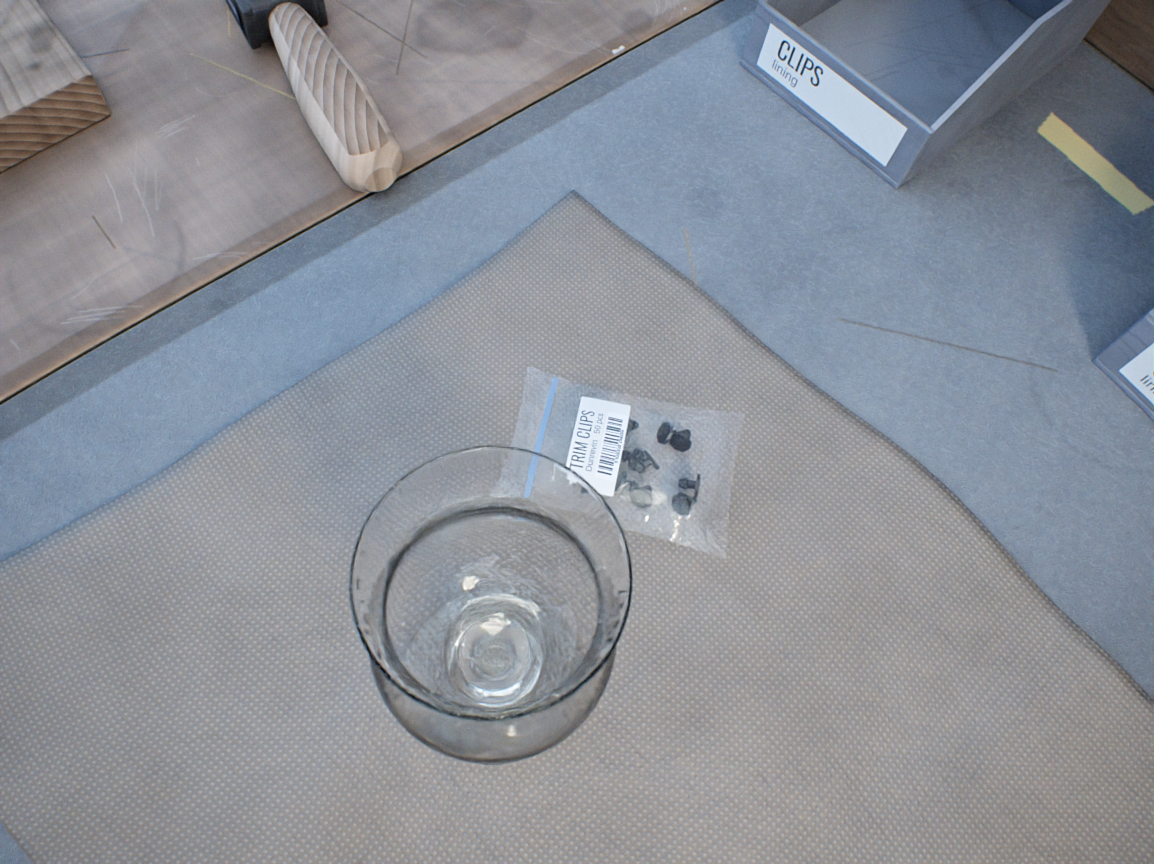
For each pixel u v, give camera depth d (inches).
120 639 12.98
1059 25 16.99
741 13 19.69
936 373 15.93
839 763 12.89
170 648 12.98
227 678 12.85
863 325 16.28
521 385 15.19
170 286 15.70
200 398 14.79
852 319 16.32
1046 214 17.74
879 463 15.01
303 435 14.54
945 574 14.23
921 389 15.76
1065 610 14.15
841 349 16.02
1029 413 15.69
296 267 16.04
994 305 16.66
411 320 15.60
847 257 16.93
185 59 18.07
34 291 15.48
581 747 12.76
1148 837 12.64
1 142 16.05
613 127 17.98
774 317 16.23
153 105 17.49
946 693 13.41
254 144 17.20
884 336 16.20
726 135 18.08
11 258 15.75
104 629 13.01
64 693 12.58
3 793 11.92
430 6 19.16
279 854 11.84
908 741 13.07
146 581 13.37
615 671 13.23
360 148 15.76
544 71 18.53
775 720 13.06
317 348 15.35
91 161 16.80
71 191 16.46
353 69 16.94
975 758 12.93
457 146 17.67
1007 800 12.66
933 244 17.20
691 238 16.90
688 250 16.76
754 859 12.26
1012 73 17.22
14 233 15.98
